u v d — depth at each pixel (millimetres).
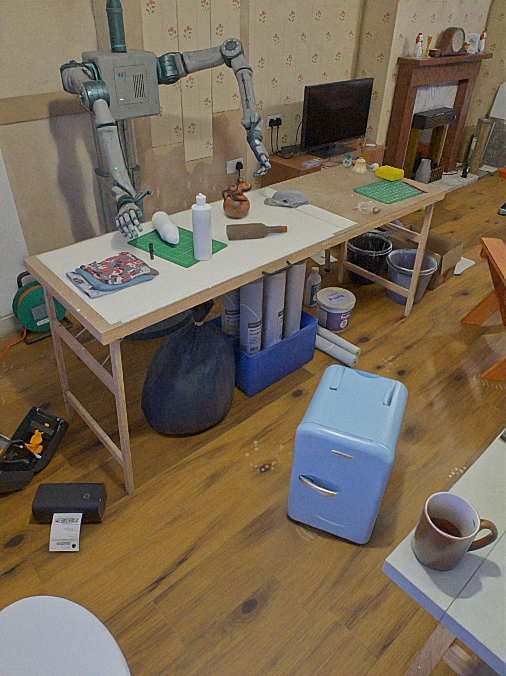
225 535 1619
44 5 1942
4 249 2298
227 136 3254
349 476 1411
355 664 1311
